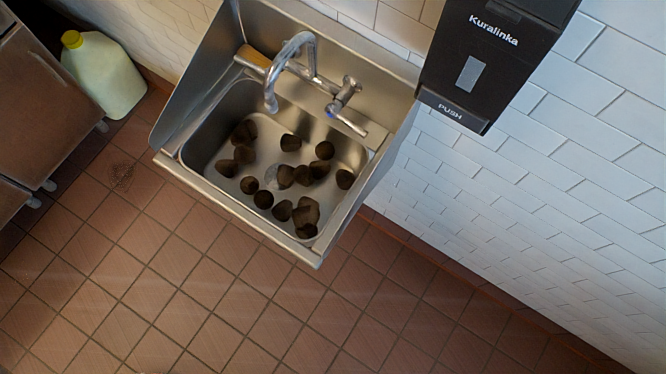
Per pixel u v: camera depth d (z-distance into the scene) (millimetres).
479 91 648
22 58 1361
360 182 989
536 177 930
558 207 976
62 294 1753
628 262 997
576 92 685
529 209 1053
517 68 570
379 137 1022
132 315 1733
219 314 1740
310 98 1050
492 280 1611
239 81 1064
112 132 1965
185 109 1007
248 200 1113
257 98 1127
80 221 1842
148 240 1823
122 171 1911
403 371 1688
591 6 559
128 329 1717
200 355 1693
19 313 1729
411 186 1334
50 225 1835
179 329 1720
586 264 1115
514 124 831
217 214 1862
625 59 593
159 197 1879
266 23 948
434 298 1771
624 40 572
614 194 834
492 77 609
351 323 1737
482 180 1066
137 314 1736
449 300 1770
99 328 1717
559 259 1176
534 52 534
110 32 1772
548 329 1704
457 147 1009
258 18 950
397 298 1769
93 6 1632
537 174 919
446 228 1451
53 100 1546
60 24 2110
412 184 1317
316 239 976
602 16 562
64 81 1489
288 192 1121
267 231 952
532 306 1595
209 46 956
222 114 1084
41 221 1840
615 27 564
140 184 1895
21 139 1519
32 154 1594
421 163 1174
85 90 1646
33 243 1812
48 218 1844
